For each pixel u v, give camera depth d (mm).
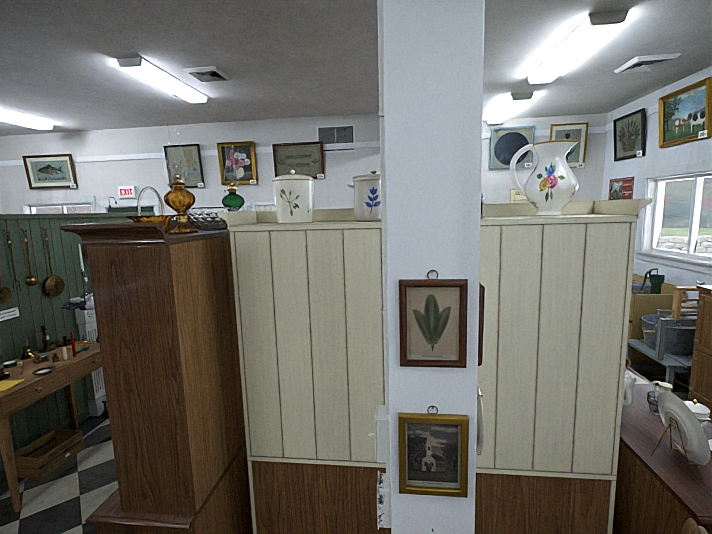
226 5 2625
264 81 4161
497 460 1499
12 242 2844
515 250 1371
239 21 2848
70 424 3321
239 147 5909
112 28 2896
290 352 1536
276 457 1616
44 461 2706
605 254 1336
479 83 712
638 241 4604
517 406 1456
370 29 3036
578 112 5178
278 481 1633
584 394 1419
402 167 752
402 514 866
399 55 722
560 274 1365
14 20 2737
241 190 6072
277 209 1548
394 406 829
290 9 2701
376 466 1565
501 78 3705
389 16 714
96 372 3514
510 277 1388
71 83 4043
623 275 1340
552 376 1423
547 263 1365
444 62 714
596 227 1327
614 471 1448
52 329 3163
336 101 5002
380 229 1419
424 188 753
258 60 3585
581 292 1365
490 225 1370
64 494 2533
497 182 5587
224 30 2980
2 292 2741
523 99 4208
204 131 6001
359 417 1542
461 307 764
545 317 1394
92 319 3456
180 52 3357
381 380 1507
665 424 1468
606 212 1500
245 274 1510
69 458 2899
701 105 3598
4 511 2401
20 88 4149
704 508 1183
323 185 5902
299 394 1559
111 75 3851
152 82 3893
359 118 5687
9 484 2365
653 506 1362
